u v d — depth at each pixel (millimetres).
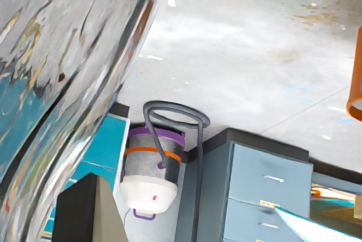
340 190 4081
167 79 3305
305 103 3326
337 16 2506
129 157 3919
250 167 3701
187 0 2562
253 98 3367
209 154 3977
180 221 4128
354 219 4553
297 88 3172
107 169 3492
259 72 3069
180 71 3192
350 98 2423
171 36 2862
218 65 3065
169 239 4149
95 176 128
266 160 3756
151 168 3816
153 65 3174
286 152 3922
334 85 3079
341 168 4211
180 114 3739
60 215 125
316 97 3237
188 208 4060
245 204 3620
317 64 2904
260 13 2571
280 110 3462
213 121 3765
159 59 3099
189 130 3970
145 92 3510
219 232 3531
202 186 3941
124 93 3569
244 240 3553
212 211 3695
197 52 2972
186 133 4029
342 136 3679
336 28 2591
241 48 2871
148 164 3825
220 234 3530
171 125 3935
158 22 2764
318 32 2641
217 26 2720
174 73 3224
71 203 125
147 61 3141
